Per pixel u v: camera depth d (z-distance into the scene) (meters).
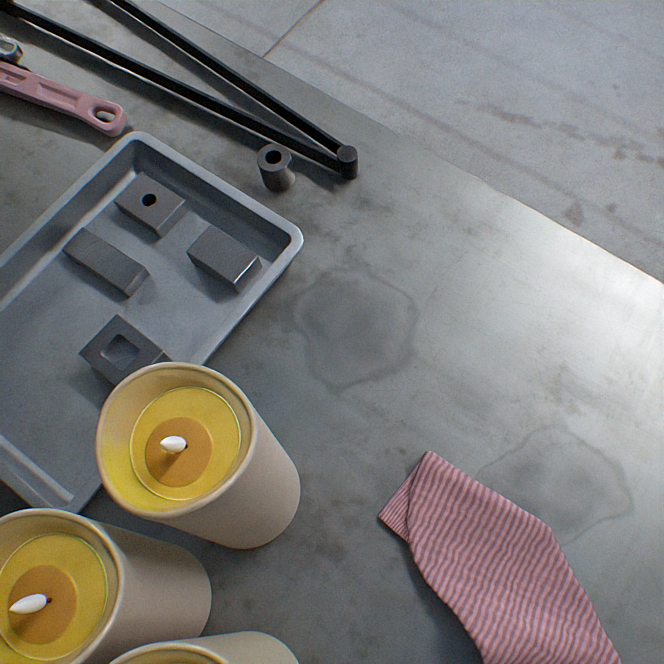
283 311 0.531
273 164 0.551
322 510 0.470
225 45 0.645
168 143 0.597
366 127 0.606
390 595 0.447
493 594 0.440
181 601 0.380
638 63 1.764
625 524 0.468
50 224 0.532
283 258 0.517
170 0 1.838
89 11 0.663
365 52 1.765
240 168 0.586
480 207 0.573
